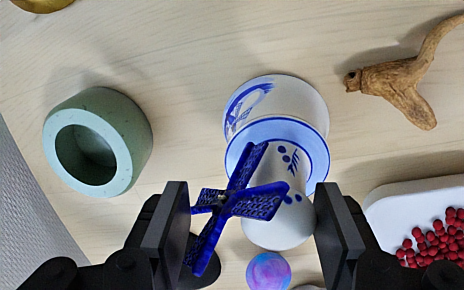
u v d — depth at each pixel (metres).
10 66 0.174
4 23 0.159
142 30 0.157
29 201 0.373
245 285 0.259
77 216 0.239
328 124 0.167
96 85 0.176
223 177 0.200
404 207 0.194
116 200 0.223
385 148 0.177
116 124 0.151
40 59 0.170
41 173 0.219
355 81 0.149
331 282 0.082
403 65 0.139
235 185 0.108
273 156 0.122
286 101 0.144
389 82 0.142
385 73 0.141
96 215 0.235
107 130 0.151
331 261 0.084
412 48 0.145
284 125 0.126
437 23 0.136
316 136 0.128
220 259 0.243
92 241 0.254
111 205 0.226
